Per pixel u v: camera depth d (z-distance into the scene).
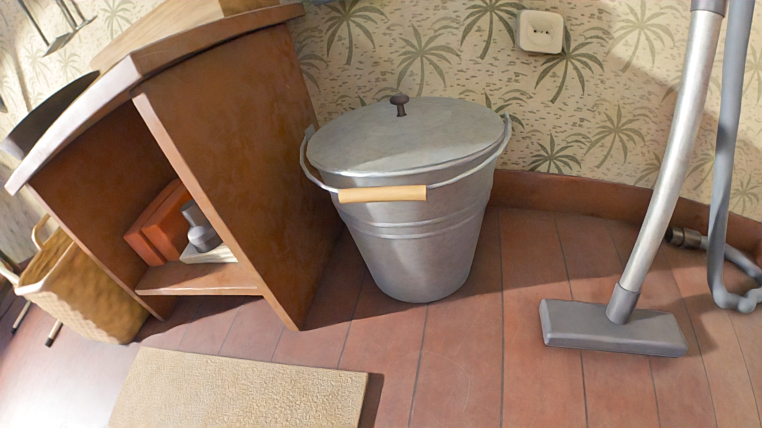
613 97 0.358
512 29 0.317
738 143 0.297
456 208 0.347
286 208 0.448
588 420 0.381
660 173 0.251
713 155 0.348
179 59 0.175
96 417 0.526
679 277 0.468
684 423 0.340
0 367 0.793
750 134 0.268
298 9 0.300
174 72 0.195
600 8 0.236
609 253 0.524
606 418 0.376
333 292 0.577
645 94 0.326
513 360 0.449
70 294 0.442
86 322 0.520
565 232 0.569
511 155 0.526
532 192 0.580
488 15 0.306
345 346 0.511
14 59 0.257
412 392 0.451
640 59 0.278
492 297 0.514
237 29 0.218
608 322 0.407
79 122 0.173
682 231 0.476
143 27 0.198
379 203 0.333
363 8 0.326
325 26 0.358
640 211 0.527
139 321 0.625
